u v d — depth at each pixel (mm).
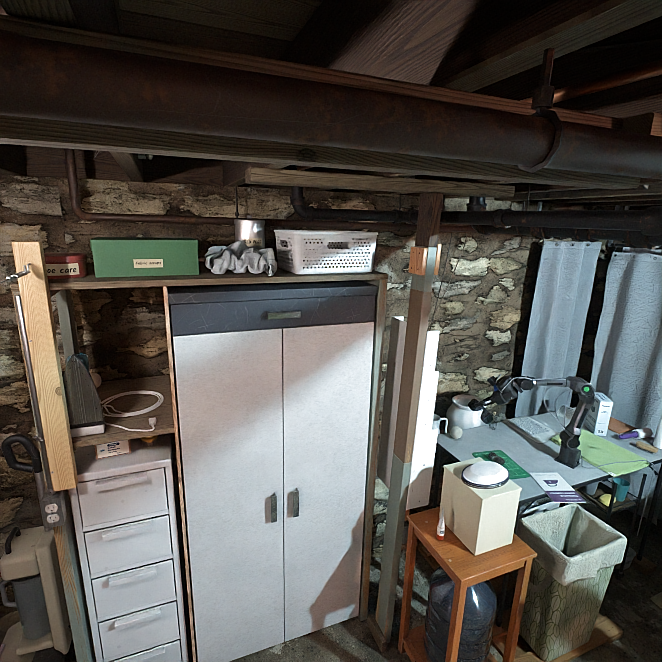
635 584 2276
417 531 1655
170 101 250
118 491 1451
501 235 2573
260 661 1834
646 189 1797
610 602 2162
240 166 1570
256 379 1515
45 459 1288
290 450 1642
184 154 399
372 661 1845
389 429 1864
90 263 1726
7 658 1737
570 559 1628
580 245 2627
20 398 1807
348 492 1803
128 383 1823
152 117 254
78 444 1342
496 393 2037
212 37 916
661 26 618
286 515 1712
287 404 1587
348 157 440
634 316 2592
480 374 2779
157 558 1573
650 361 2537
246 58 382
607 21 308
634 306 2585
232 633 1758
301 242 1484
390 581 1831
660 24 619
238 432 1540
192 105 255
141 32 898
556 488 1856
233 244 1539
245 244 1586
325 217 1752
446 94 464
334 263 1563
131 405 1610
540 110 369
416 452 1697
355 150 441
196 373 1427
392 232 2290
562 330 2777
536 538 1761
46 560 1613
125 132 361
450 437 2288
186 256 1424
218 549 1632
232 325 1433
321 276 1506
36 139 341
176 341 1376
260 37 911
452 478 1613
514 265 2654
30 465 1599
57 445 1280
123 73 237
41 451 1281
